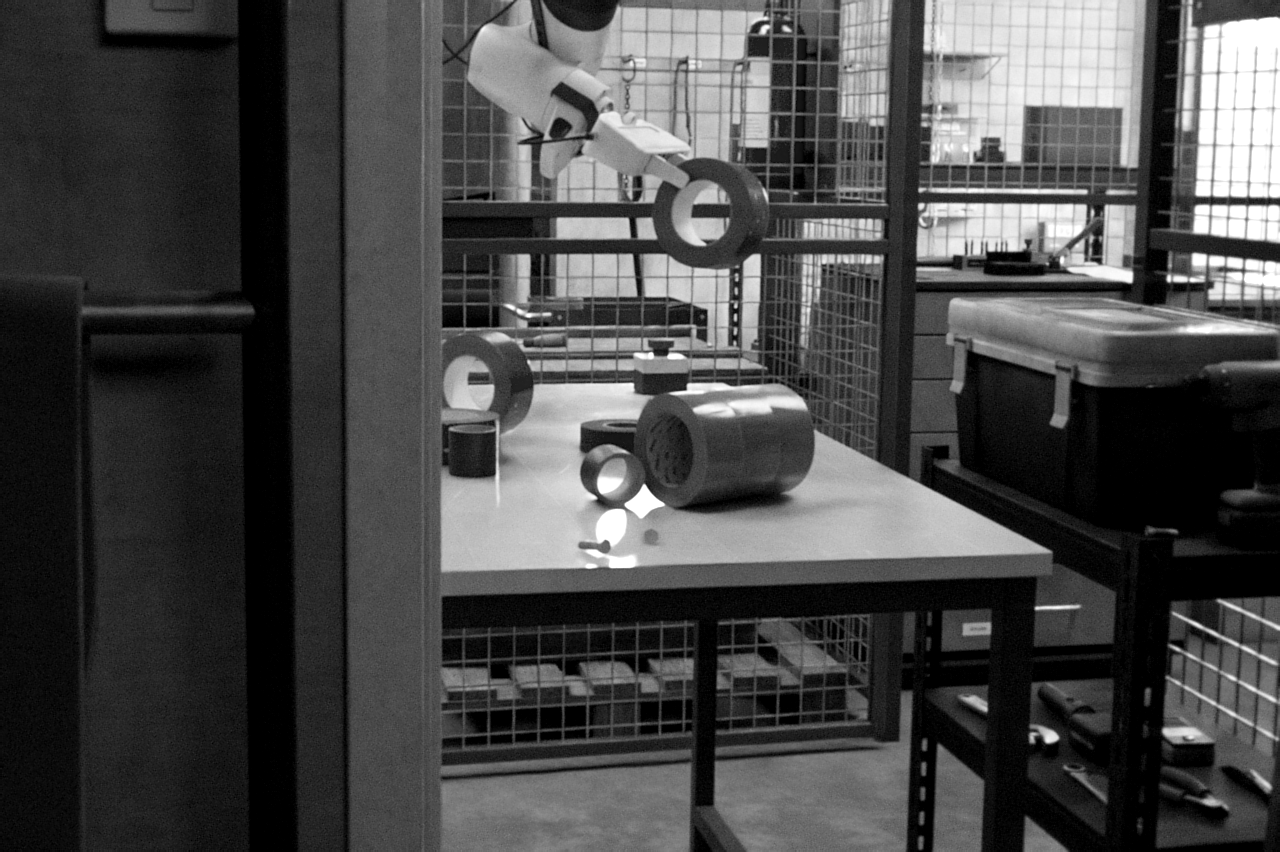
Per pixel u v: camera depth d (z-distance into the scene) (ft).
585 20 7.405
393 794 4.135
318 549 4.069
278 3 3.349
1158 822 7.350
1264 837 7.007
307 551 4.064
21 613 3.313
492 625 5.438
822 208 12.316
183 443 3.975
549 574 5.417
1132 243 30.485
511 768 12.477
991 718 5.866
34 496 3.298
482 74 7.477
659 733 12.579
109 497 3.957
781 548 5.730
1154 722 6.992
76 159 3.848
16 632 3.313
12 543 3.296
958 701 8.862
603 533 5.909
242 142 3.387
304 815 4.144
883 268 12.523
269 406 3.437
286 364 3.447
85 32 3.817
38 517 3.303
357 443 4.009
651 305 18.179
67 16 3.806
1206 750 8.033
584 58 7.594
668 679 12.916
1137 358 7.278
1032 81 29.725
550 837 11.251
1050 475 7.822
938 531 6.018
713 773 9.773
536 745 12.339
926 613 8.939
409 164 3.959
